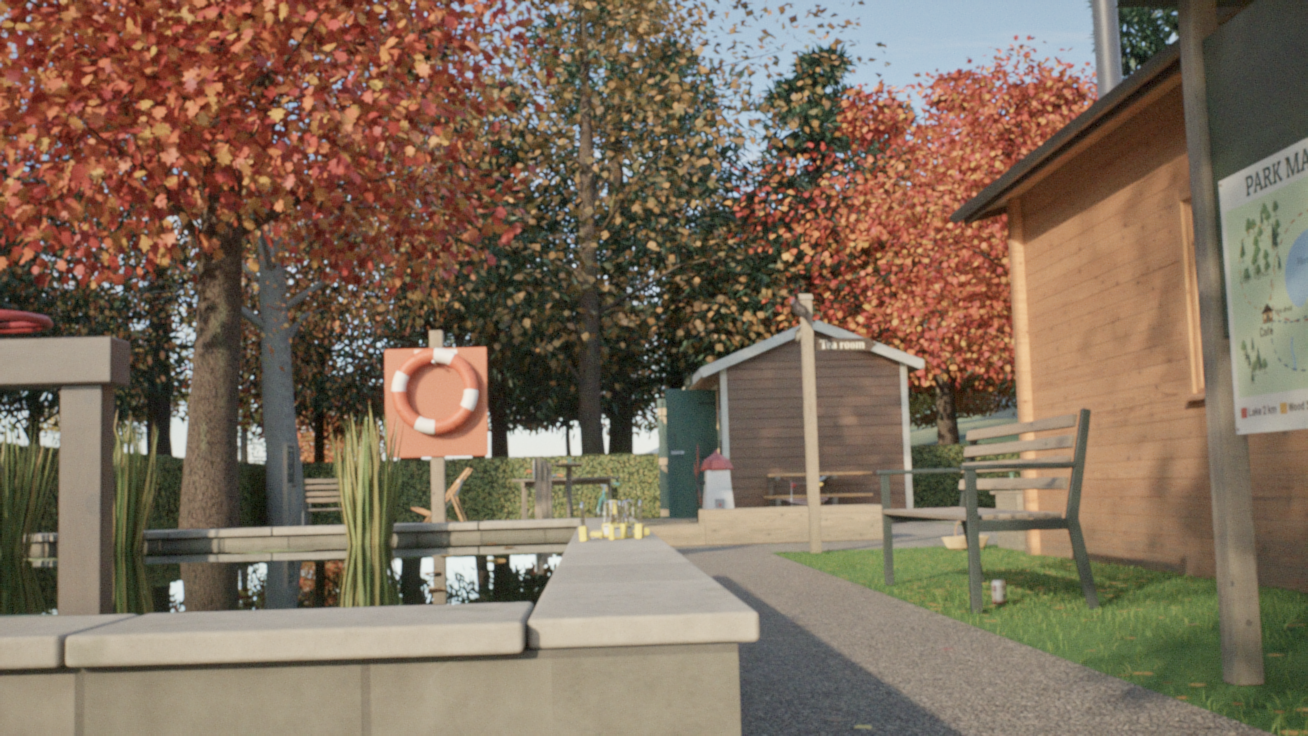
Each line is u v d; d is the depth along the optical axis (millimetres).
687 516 18524
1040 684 3653
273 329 20762
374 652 1625
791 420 18210
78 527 1917
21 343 1919
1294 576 6163
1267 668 3807
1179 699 3339
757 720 3234
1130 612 5269
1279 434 6273
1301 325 3190
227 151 9402
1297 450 6112
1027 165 8566
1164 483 7574
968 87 22758
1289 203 3230
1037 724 3062
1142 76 6724
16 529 6729
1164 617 5252
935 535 13776
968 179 22651
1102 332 8451
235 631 1623
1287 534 6219
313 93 10493
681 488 18528
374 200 11447
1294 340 3224
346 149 10880
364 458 6859
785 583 7699
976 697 3471
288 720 1641
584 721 1658
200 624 1713
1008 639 4697
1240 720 3028
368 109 11228
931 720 3159
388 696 1650
